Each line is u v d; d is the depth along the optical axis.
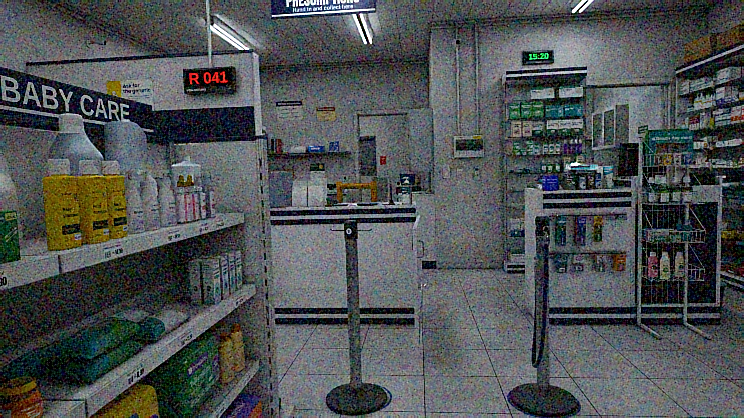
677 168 5.167
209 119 1.733
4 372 0.942
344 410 2.250
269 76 7.284
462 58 5.385
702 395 2.329
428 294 4.429
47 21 4.296
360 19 5.031
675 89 5.174
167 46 6.027
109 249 0.971
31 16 4.117
